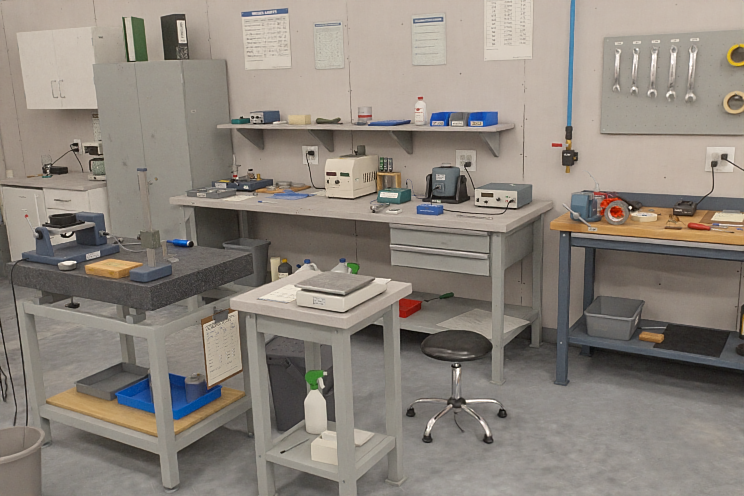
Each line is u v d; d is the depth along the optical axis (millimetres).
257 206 4673
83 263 3324
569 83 4222
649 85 4041
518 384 4096
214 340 3236
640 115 4098
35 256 3365
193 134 5308
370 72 4929
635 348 3875
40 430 3093
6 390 4243
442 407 3848
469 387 4078
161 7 5744
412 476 3207
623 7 4044
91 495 3150
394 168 4993
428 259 4161
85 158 6584
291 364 3508
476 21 4481
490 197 4278
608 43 4103
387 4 4758
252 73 5433
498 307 4001
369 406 3888
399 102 4866
